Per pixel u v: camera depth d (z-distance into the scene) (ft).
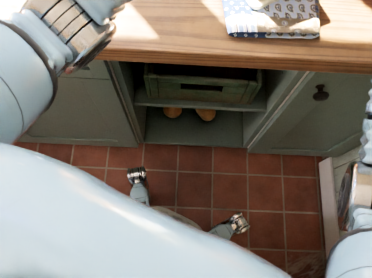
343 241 1.108
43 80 1.094
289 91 2.603
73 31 1.239
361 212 1.191
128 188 4.483
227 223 3.792
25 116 1.035
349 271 0.944
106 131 3.645
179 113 4.113
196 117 4.246
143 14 1.846
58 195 0.541
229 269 0.533
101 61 2.144
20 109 1.000
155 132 4.164
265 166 4.651
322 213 4.485
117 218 0.543
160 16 1.846
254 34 1.827
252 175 4.605
